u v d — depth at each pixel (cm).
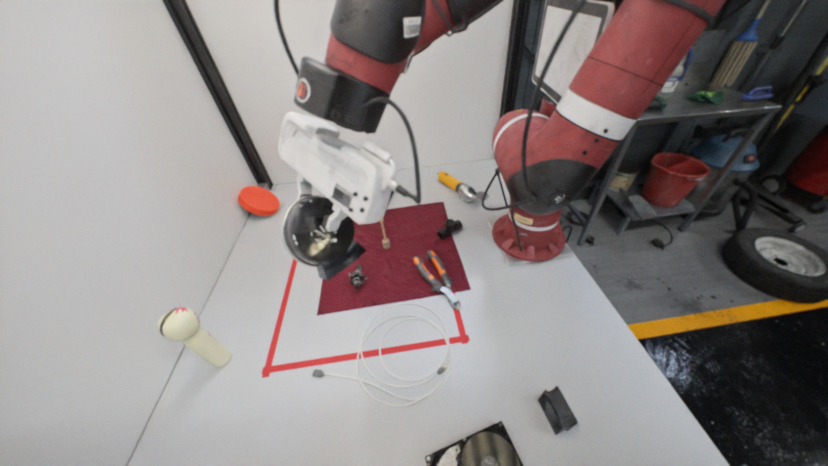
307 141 38.3
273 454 49.2
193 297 69.7
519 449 48.2
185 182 72.3
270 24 81.8
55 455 39.4
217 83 85.9
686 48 32.6
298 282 77.3
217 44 82.8
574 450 47.8
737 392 116.3
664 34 31.2
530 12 133.3
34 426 37.7
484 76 100.5
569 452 47.6
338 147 35.7
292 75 91.1
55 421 40.0
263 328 67.4
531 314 67.1
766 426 107.2
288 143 40.2
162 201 64.3
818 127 202.1
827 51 146.1
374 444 49.7
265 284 77.3
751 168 164.6
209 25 79.7
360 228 92.7
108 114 54.2
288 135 39.9
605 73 35.2
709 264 166.3
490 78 101.2
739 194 187.0
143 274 57.2
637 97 35.3
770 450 101.8
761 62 159.2
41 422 38.5
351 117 32.1
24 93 41.5
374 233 90.6
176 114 72.2
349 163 34.0
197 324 52.9
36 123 42.6
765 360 125.0
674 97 145.0
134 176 58.1
